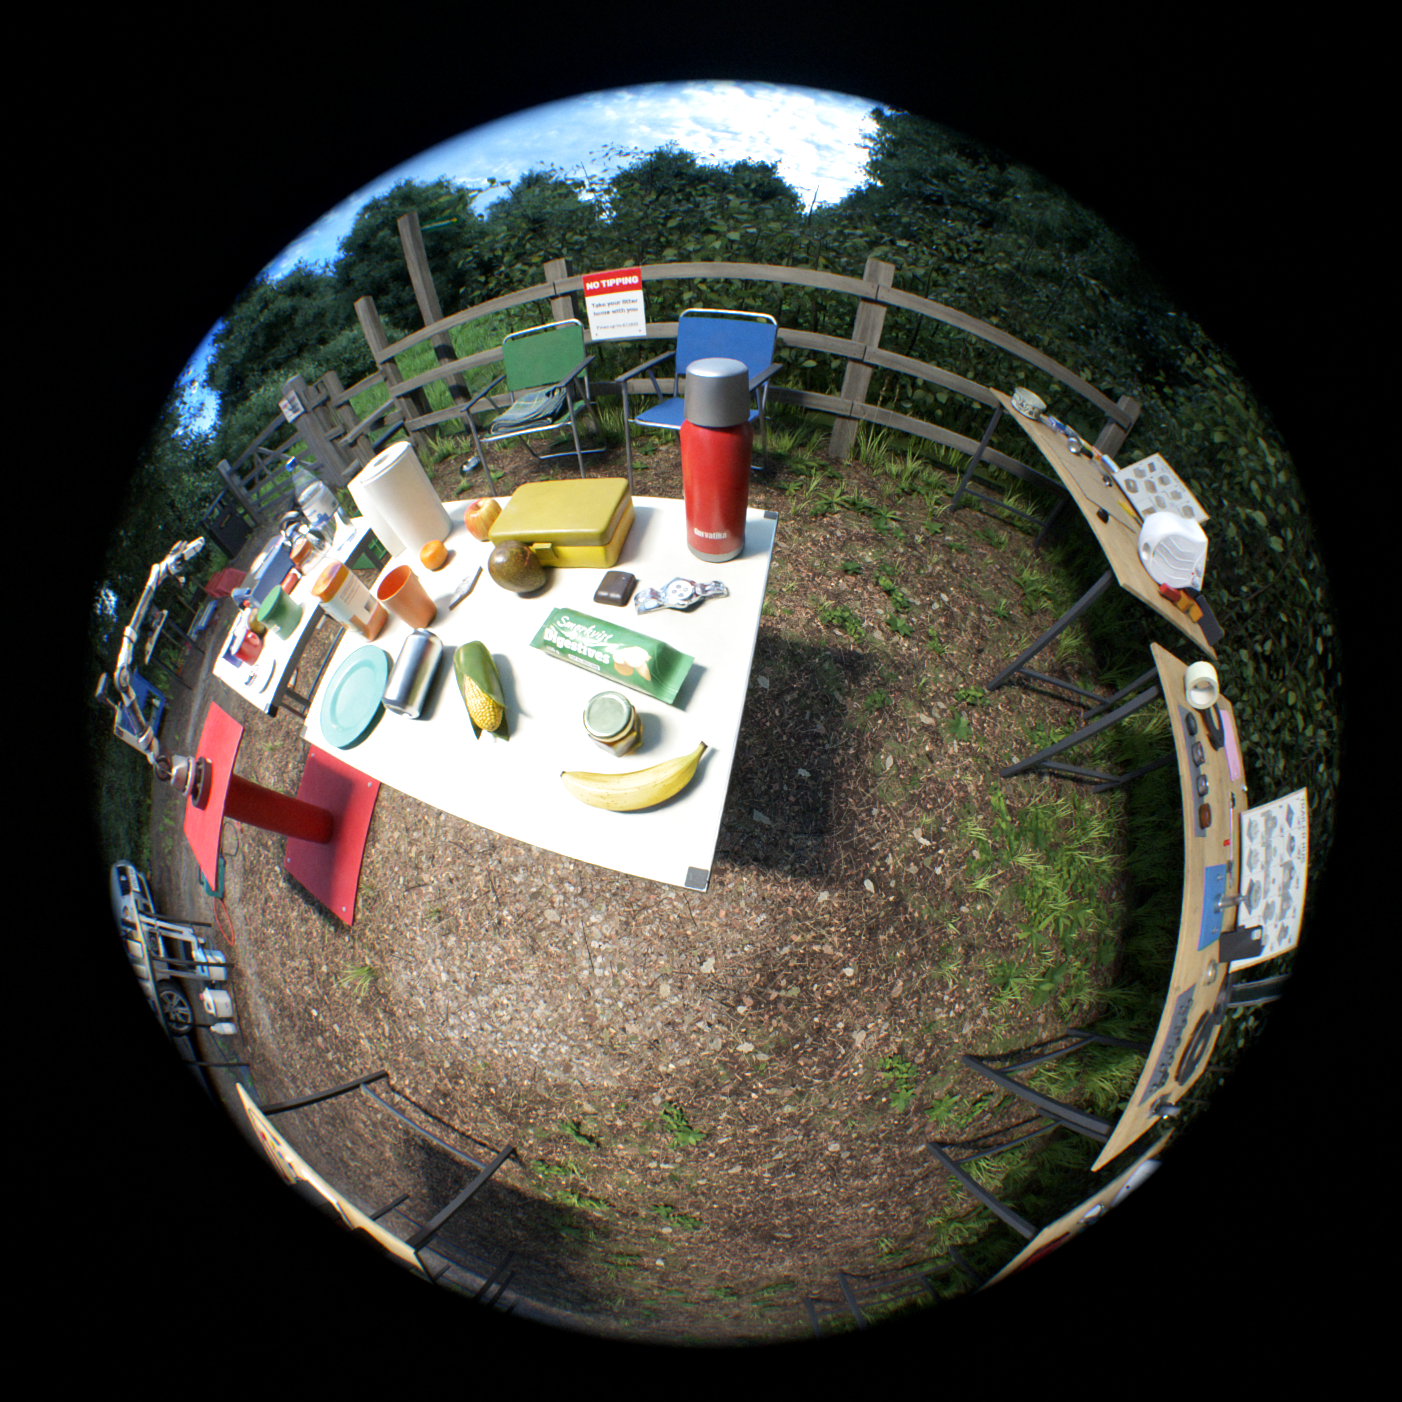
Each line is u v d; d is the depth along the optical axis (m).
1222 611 0.802
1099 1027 0.653
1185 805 0.344
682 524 0.601
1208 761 0.364
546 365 1.262
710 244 0.948
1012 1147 0.492
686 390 0.335
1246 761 0.471
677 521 0.605
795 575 1.454
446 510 0.658
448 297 6.575
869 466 1.813
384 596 0.460
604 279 0.978
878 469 1.771
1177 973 0.211
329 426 1.521
